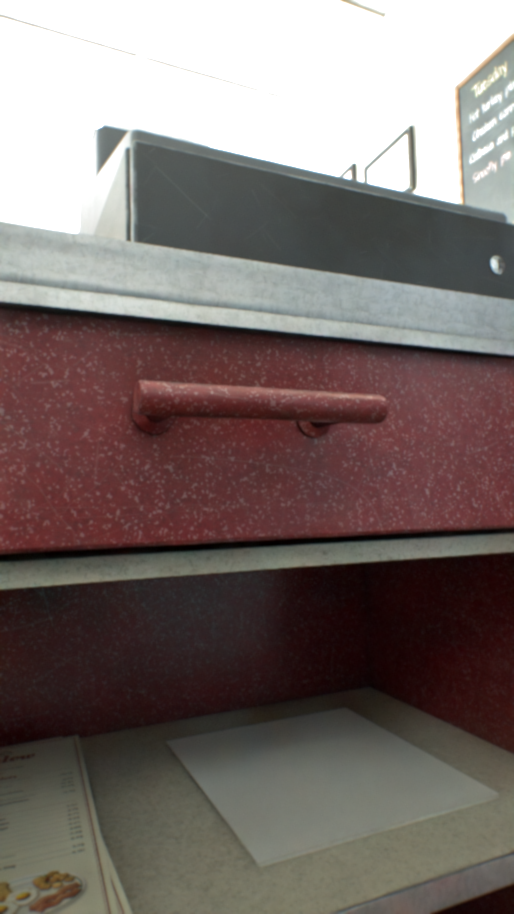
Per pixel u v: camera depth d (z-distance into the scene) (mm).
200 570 407
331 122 2958
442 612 787
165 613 816
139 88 2968
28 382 352
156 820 555
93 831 509
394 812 550
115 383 372
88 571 377
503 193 1942
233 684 846
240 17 2558
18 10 2503
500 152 1957
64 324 363
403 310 454
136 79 2894
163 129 3288
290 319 414
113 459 368
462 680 753
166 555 398
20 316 354
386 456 450
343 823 533
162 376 385
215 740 726
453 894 463
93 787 624
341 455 434
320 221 492
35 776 616
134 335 380
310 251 486
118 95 3015
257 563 424
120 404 373
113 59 2777
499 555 701
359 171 2725
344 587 933
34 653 746
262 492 406
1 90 2967
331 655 913
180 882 464
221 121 3232
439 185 2236
